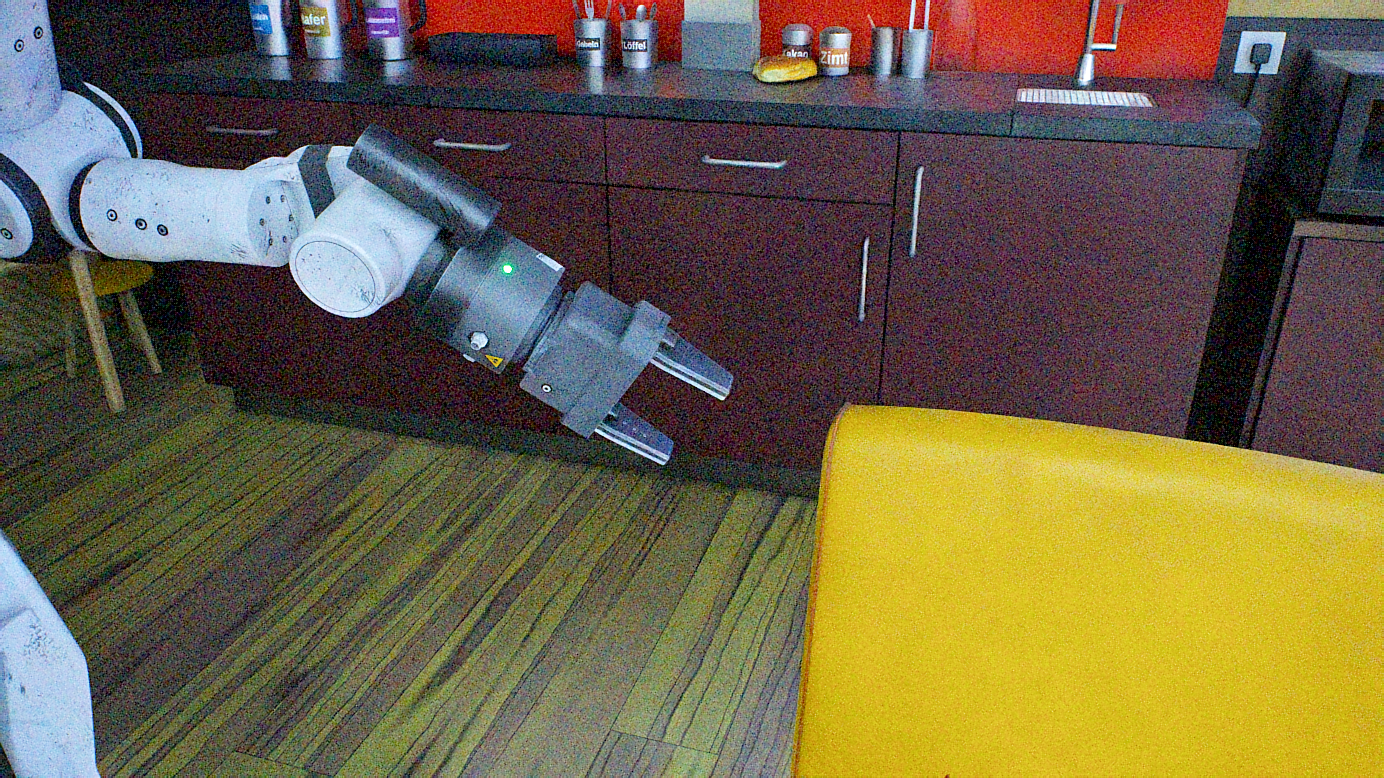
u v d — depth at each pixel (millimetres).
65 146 702
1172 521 801
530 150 2157
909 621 885
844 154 1964
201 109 2364
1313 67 2068
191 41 2930
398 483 2476
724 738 1704
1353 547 755
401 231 655
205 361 2686
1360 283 1942
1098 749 861
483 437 2625
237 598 2060
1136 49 2216
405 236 655
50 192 688
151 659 1892
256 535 2269
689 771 1639
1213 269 1868
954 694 890
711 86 2152
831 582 893
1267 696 801
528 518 2329
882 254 2022
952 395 2100
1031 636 859
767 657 1890
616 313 702
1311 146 2011
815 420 2219
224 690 1815
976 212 1934
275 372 2629
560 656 1895
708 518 2326
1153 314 1914
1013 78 2239
